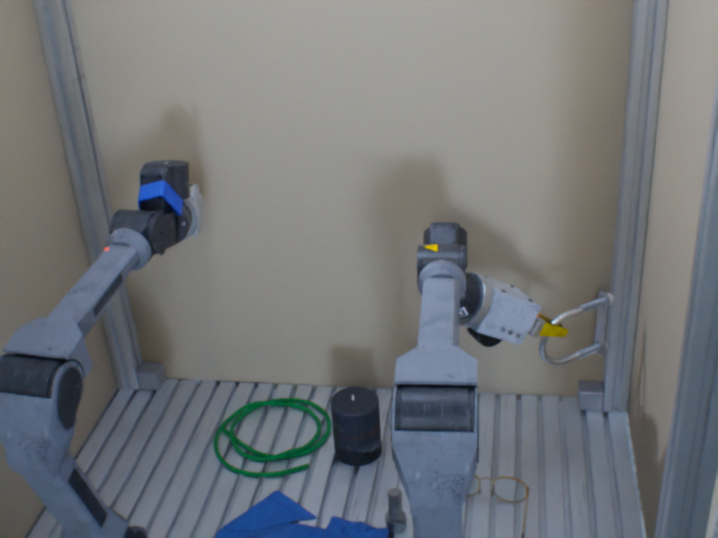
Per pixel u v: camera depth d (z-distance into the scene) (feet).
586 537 4.214
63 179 4.722
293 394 5.376
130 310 5.286
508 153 4.514
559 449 4.761
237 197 4.856
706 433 2.775
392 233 4.822
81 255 4.945
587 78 4.277
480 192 4.636
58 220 4.680
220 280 5.124
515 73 4.317
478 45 4.280
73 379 3.187
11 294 4.248
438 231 3.861
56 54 4.506
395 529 4.293
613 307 4.689
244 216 4.905
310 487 4.617
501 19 4.206
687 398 2.720
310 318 5.157
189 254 5.072
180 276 5.151
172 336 5.362
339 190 4.748
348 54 4.394
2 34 4.107
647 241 4.420
